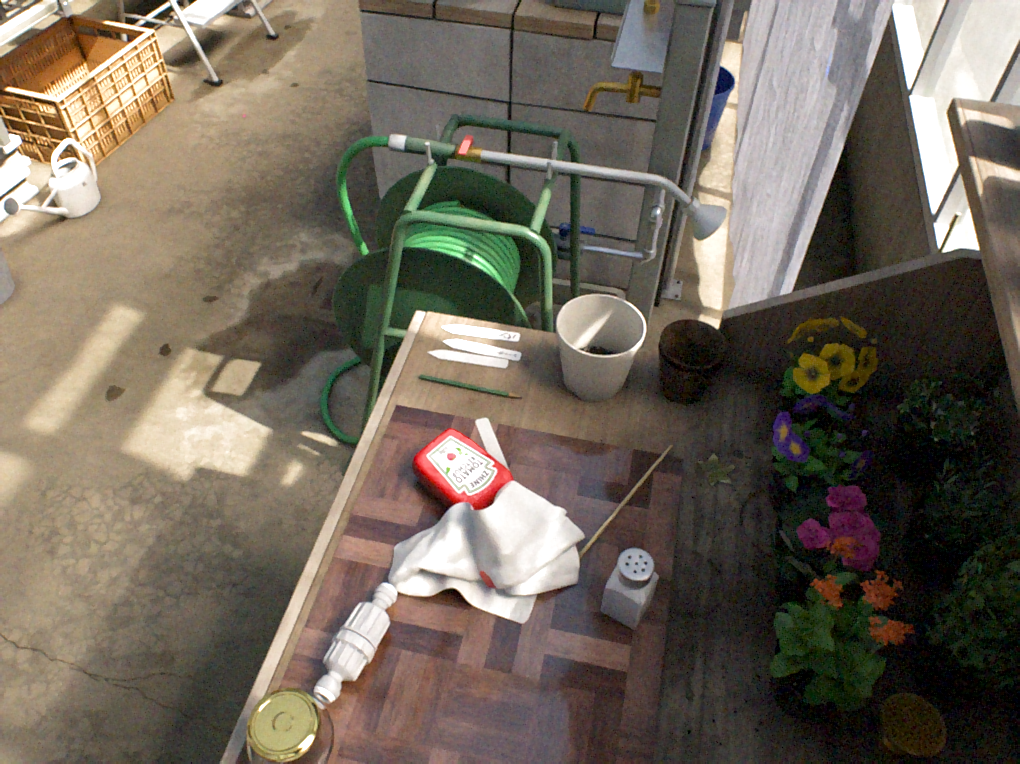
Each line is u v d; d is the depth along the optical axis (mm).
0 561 1877
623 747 862
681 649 936
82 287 2485
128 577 1858
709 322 2444
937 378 1142
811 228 1350
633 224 2341
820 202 1314
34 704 1668
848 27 1294
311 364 2297
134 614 1800
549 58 2038
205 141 3014
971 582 791
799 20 1969
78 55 3145
